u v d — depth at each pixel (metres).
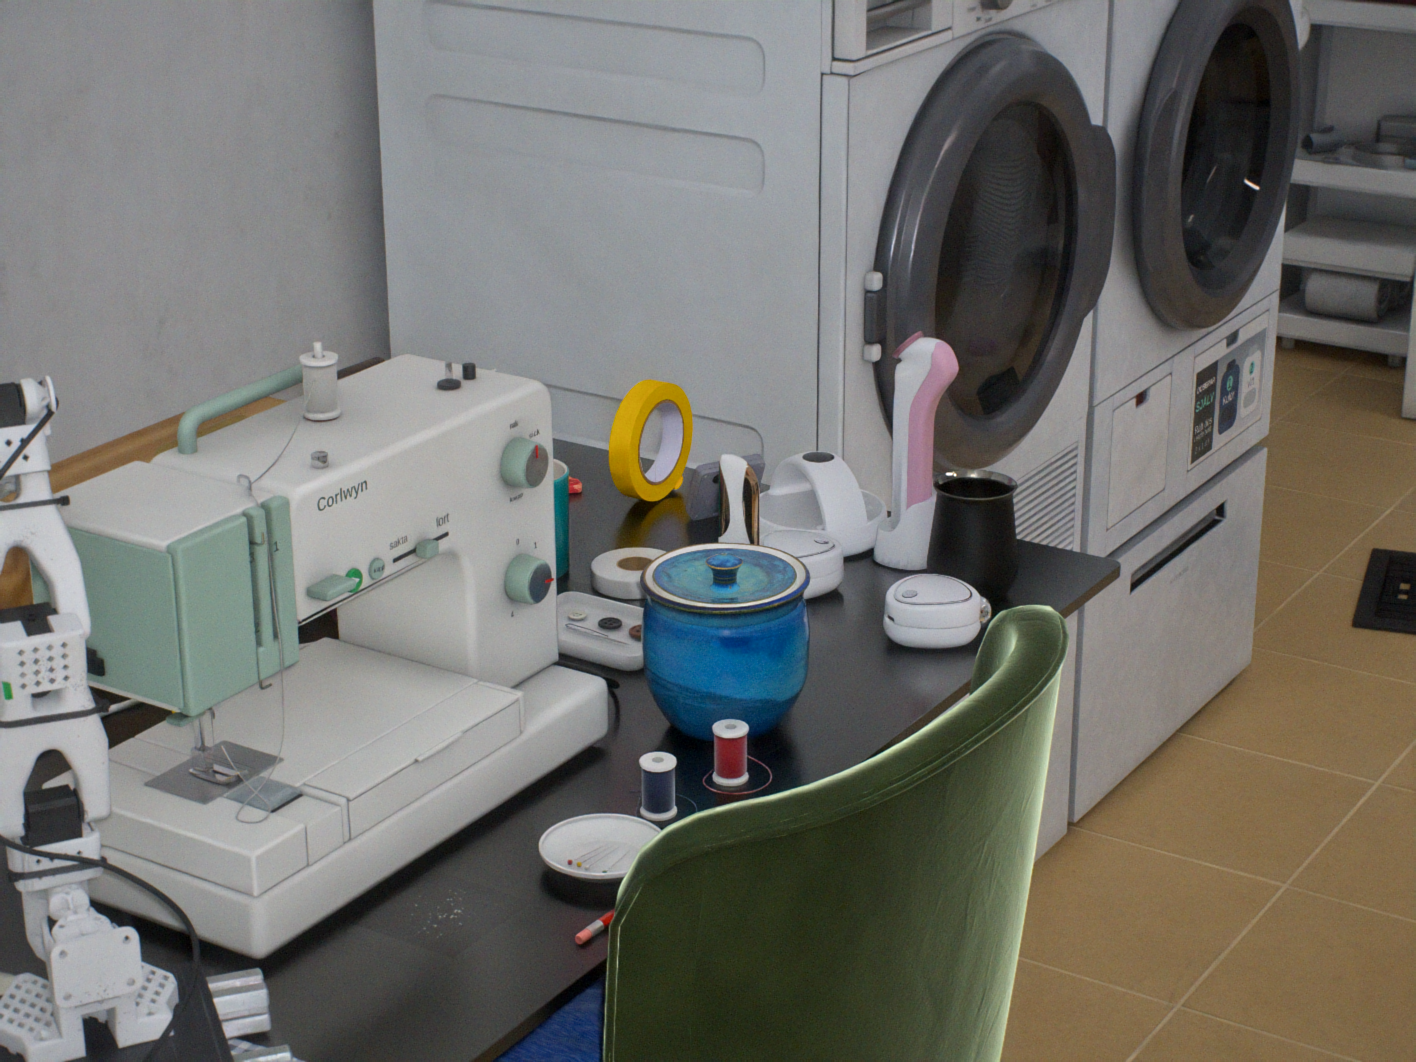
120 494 1.756
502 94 2.795
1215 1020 3.039
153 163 2.688
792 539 2.344
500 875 1.873
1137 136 3.195
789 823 1.698
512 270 2.861
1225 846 3.424
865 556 2.425
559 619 2.288
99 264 2.651
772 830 1.690
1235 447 3.672
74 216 2.610
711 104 2.658
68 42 2.560
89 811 1.624
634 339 2.801
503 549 1.976
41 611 1.586
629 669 2.188
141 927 1.808
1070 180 2.977
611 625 2.263
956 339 3.085
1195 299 3.319
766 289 2.691
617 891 1.851
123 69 2.628
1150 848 3.422
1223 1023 3.033
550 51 2.750
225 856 1.736
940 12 2.686
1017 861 1.962
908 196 2.681
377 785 1.821
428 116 2.862
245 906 1.741
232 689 1.739
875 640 2.249
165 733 1.889
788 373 2.708
